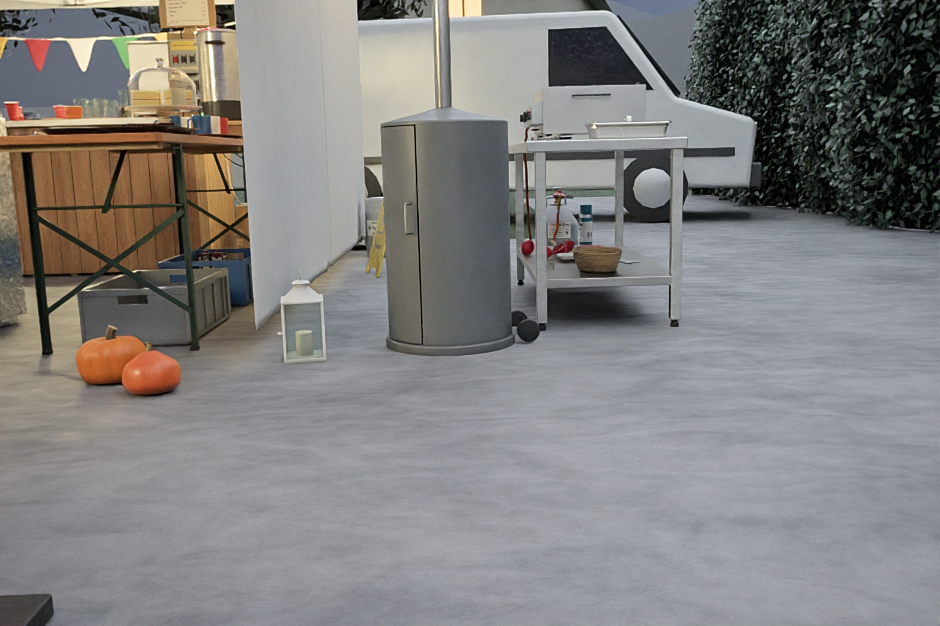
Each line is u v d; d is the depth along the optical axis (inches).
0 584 56.97
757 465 74.96
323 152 184.15
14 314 151.25
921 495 67.63
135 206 123.44
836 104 315.57
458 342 119.54
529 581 55.56
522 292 173.33
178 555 60.54
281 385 105.92
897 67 269.99
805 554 58.29
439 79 120.90
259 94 126.60
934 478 71.66
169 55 203.00
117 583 56.70
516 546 60.59
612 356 116.64
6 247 149.21
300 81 159.74
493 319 121.40
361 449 81.74
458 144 115.06
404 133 116.11
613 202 489.42
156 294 128.66
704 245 253.61
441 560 58.77
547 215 191.03
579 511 66.26
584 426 86.93
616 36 328.85
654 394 97.79
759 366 109.23
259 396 101.19
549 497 69.12
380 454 80.22
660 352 118.26
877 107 281.32
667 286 177.88
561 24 331.90
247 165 117.43
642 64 328.82
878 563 56.77
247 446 83.44
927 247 234.40
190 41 200.62
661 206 335.85
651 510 66.10
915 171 270.30
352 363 116.44
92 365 106.50
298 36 158.88
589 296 166.36
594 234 297.26
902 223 280.44
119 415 94.93
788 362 111.89
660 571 56.44
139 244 124.64
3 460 81.22
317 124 177.27
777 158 401.80
